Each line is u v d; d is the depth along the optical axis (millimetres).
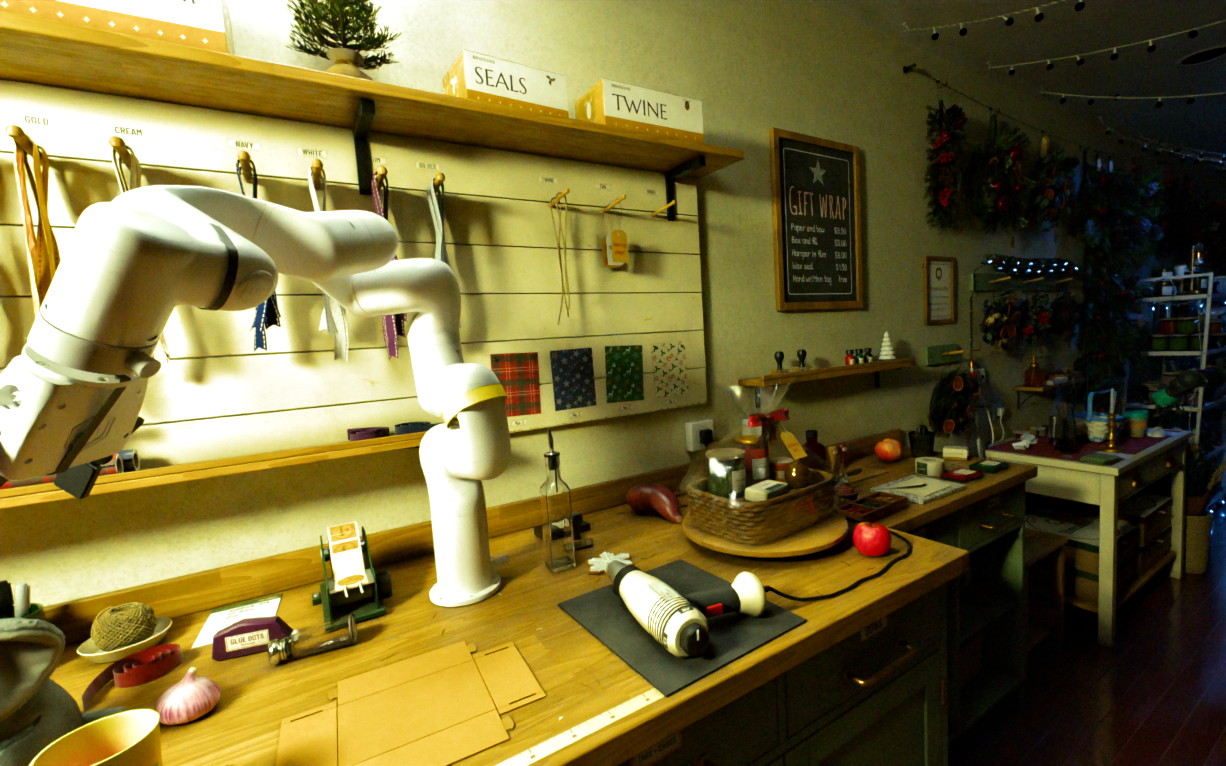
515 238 1269
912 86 2151
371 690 719
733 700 717
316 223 647
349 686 731
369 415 1116
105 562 922
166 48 789
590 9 1372
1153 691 1903
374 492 1146
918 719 1050
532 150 1262
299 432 1050
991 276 2531
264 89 903
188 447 959
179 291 473
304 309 1046
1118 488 2139
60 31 730
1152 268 3818
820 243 1872
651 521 1319
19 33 716
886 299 2116
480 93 1057
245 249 519
